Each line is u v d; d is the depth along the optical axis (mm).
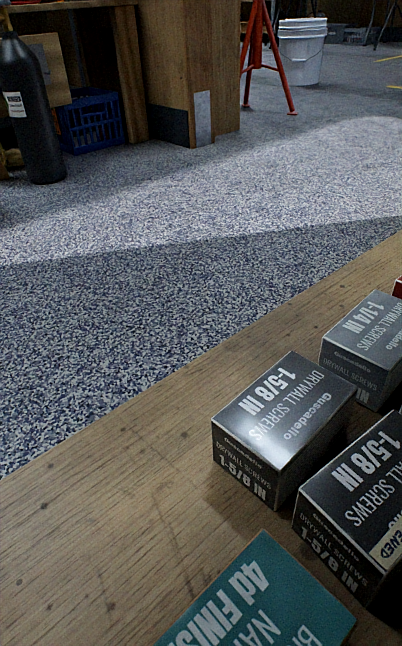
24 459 554
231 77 1698
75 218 1170
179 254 974
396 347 329
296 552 258
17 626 234
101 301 838
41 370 688
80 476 308
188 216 1139
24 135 1304
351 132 1733
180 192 1283
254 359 398
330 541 233
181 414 350
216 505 286
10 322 798
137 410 356
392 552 209
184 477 304
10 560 263
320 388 299
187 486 298
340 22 5013
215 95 1687
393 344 332
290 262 921
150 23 1516
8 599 245
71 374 678
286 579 202
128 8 1488
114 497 294
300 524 256
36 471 313
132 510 286
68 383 662
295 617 190
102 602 242
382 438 263
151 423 344
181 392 370
